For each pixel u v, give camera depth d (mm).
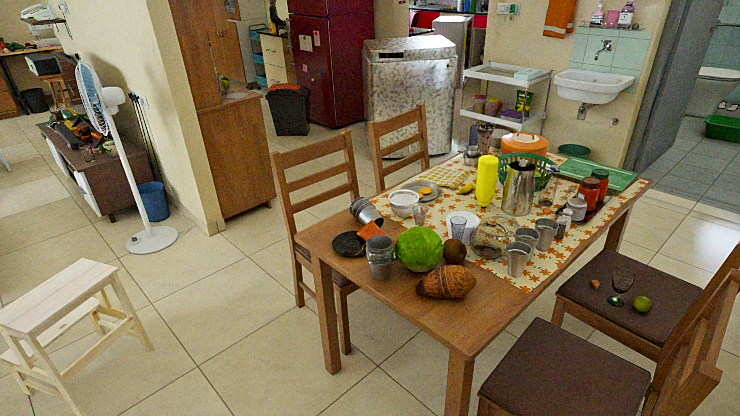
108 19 2820
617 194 1767
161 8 2300
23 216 3313
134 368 2037
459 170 2034
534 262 1421
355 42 4436
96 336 2221
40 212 3357
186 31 2442
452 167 2065
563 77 3177
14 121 5341
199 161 2740
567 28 3170
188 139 2642
